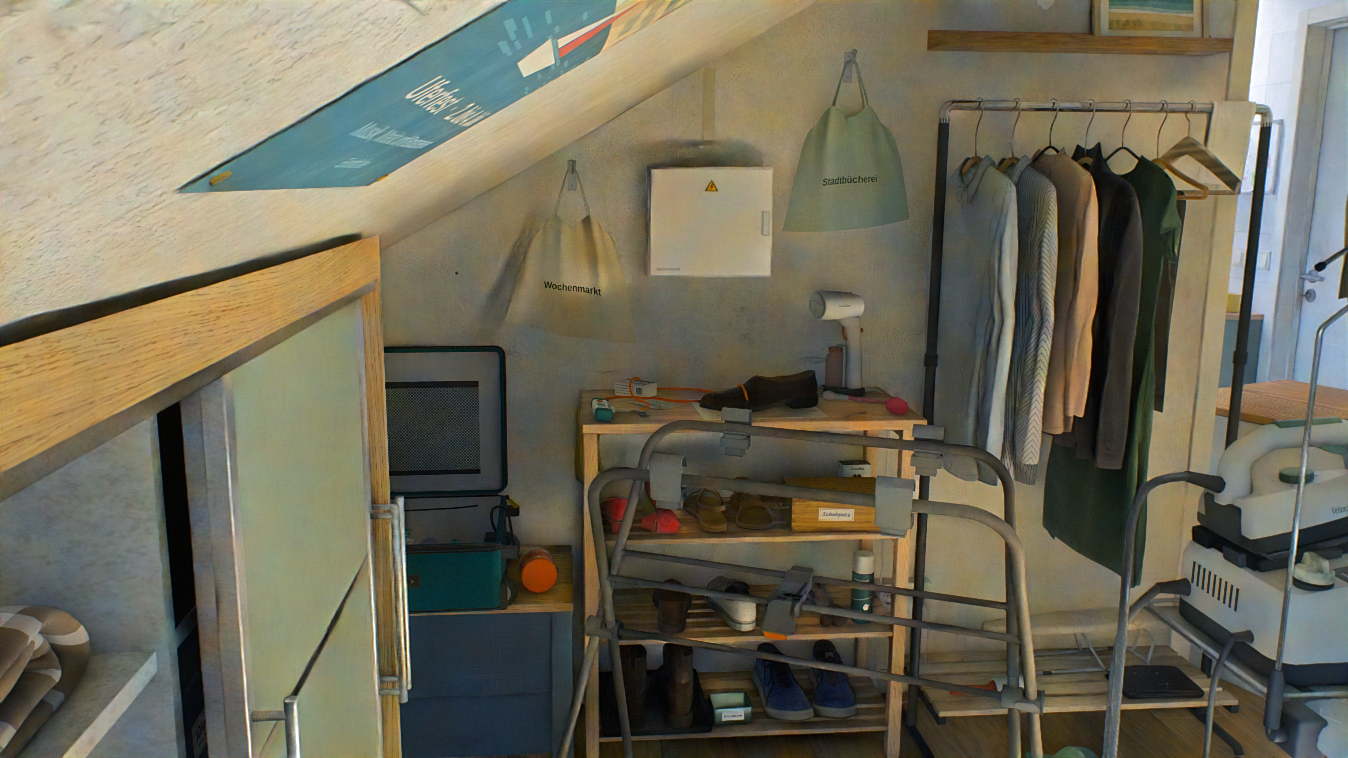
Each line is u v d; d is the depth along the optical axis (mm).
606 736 2568
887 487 1540
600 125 2589
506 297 2684
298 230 888
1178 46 2606
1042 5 2665
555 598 2456
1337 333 4124
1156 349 2463
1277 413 2966
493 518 2693
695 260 2625
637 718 2585
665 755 2652
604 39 698
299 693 1087
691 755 2653
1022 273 2363
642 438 2785
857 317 2673
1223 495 1274
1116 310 2308
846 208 2694
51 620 797
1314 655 1166
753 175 2598
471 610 2355
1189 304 2851
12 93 228
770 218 2622
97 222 406
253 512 938
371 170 728
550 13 489
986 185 2351
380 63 412
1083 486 2687
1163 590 1332
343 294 1223
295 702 909
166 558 893
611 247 2657
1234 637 1210
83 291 555
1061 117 2724
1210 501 1305
